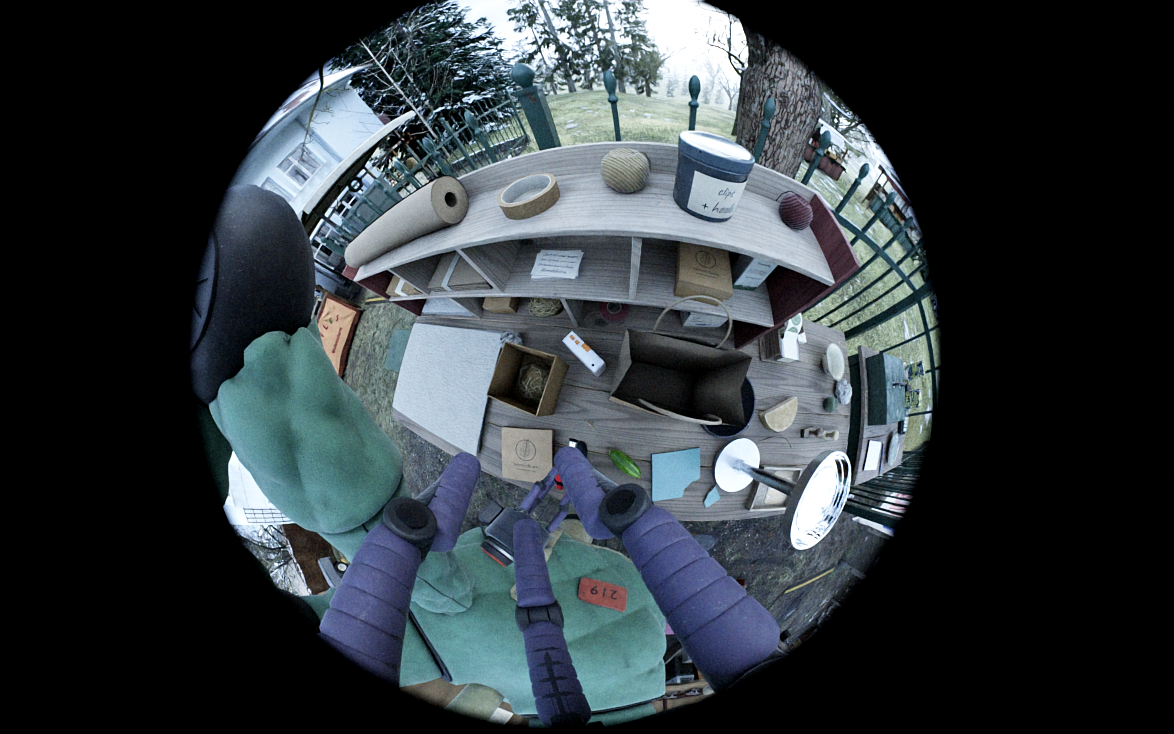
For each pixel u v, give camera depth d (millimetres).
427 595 58
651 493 397
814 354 336
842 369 248
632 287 314
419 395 620
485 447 529
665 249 362
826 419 274
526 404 519
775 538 615
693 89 133
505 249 404
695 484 373
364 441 63
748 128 438
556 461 82
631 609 114
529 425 516
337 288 3026
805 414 312
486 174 260
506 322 619
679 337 266
